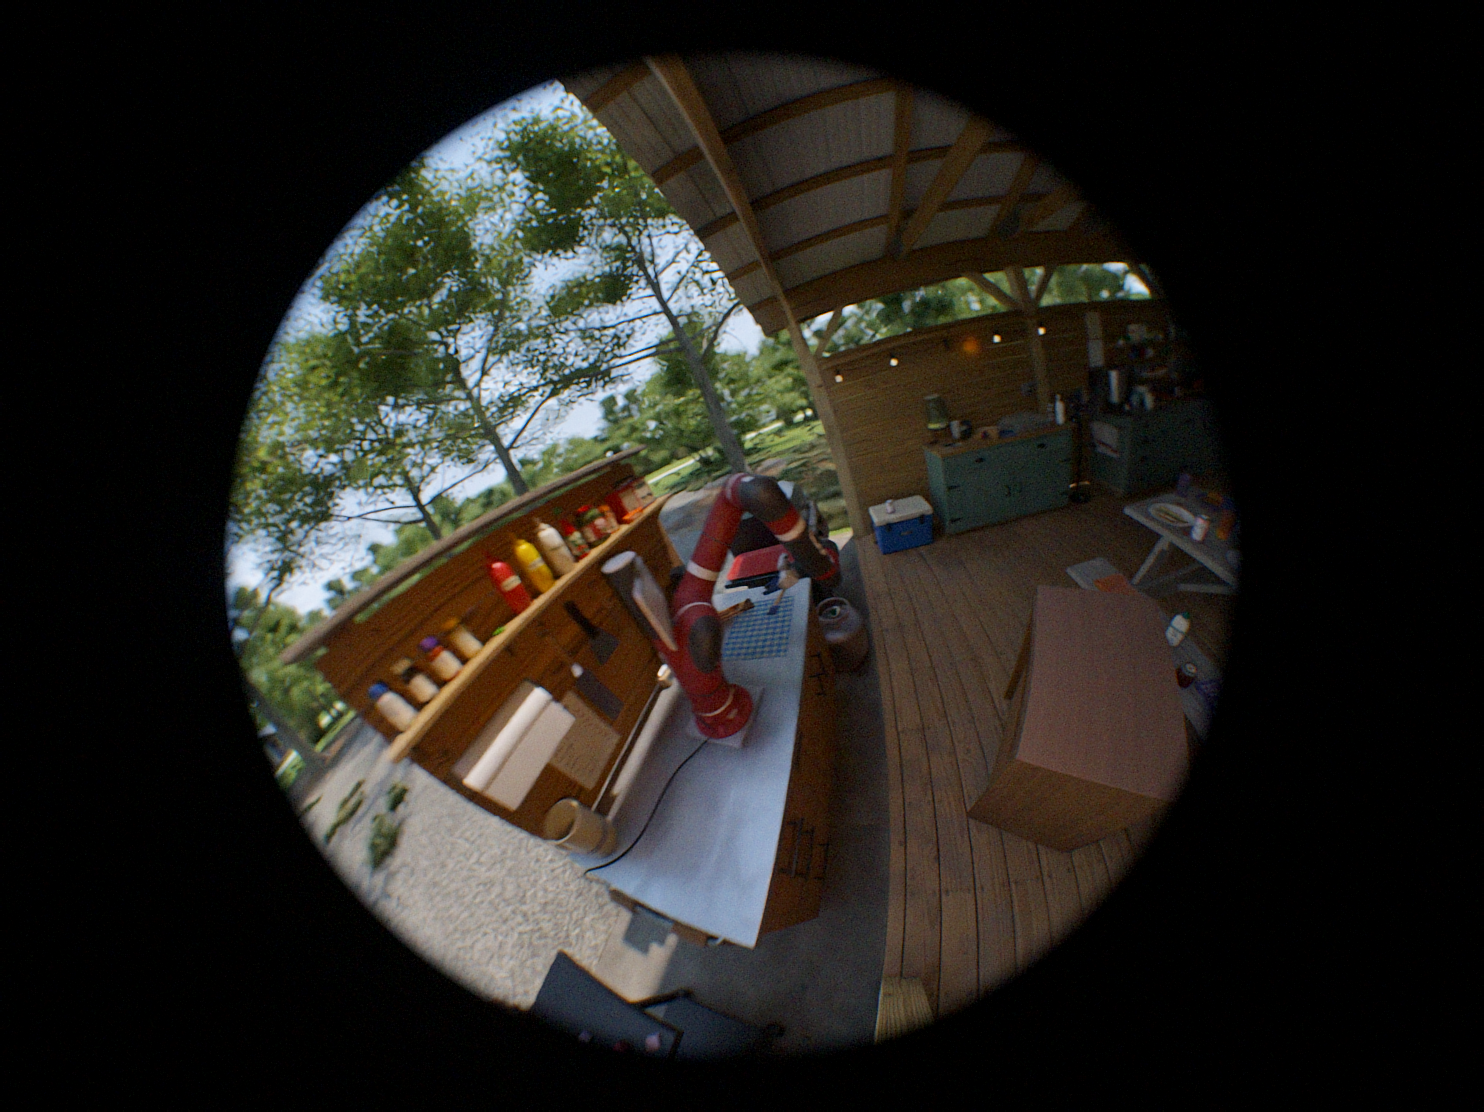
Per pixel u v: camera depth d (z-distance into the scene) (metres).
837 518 3.814
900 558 2.553
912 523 2.454
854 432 2.613
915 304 6.869
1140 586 0.697
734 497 0.768
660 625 0.583
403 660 0.349
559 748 0.666
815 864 0.701
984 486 2.073
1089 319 1.145
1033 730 0.447
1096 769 0.276
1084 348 1.321
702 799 0.632
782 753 0.682
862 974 0.396
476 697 0.514
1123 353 1.063
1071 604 0.625
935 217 1.263
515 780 0.441
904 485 2.733
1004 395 1.929
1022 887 0.400
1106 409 1.358
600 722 0.824
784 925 0.415
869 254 1.823
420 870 0.920
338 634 0.275
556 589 0.684
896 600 2.132
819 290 1.955
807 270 2.035
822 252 1.795
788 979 0.452
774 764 0.661
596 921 0.774
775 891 0.433
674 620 0.725
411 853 1.056
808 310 2.083
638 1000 0.321
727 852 0.486
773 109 0.527
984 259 1.313
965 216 1.171
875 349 2.078
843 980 0.397
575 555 0.912
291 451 1.244
